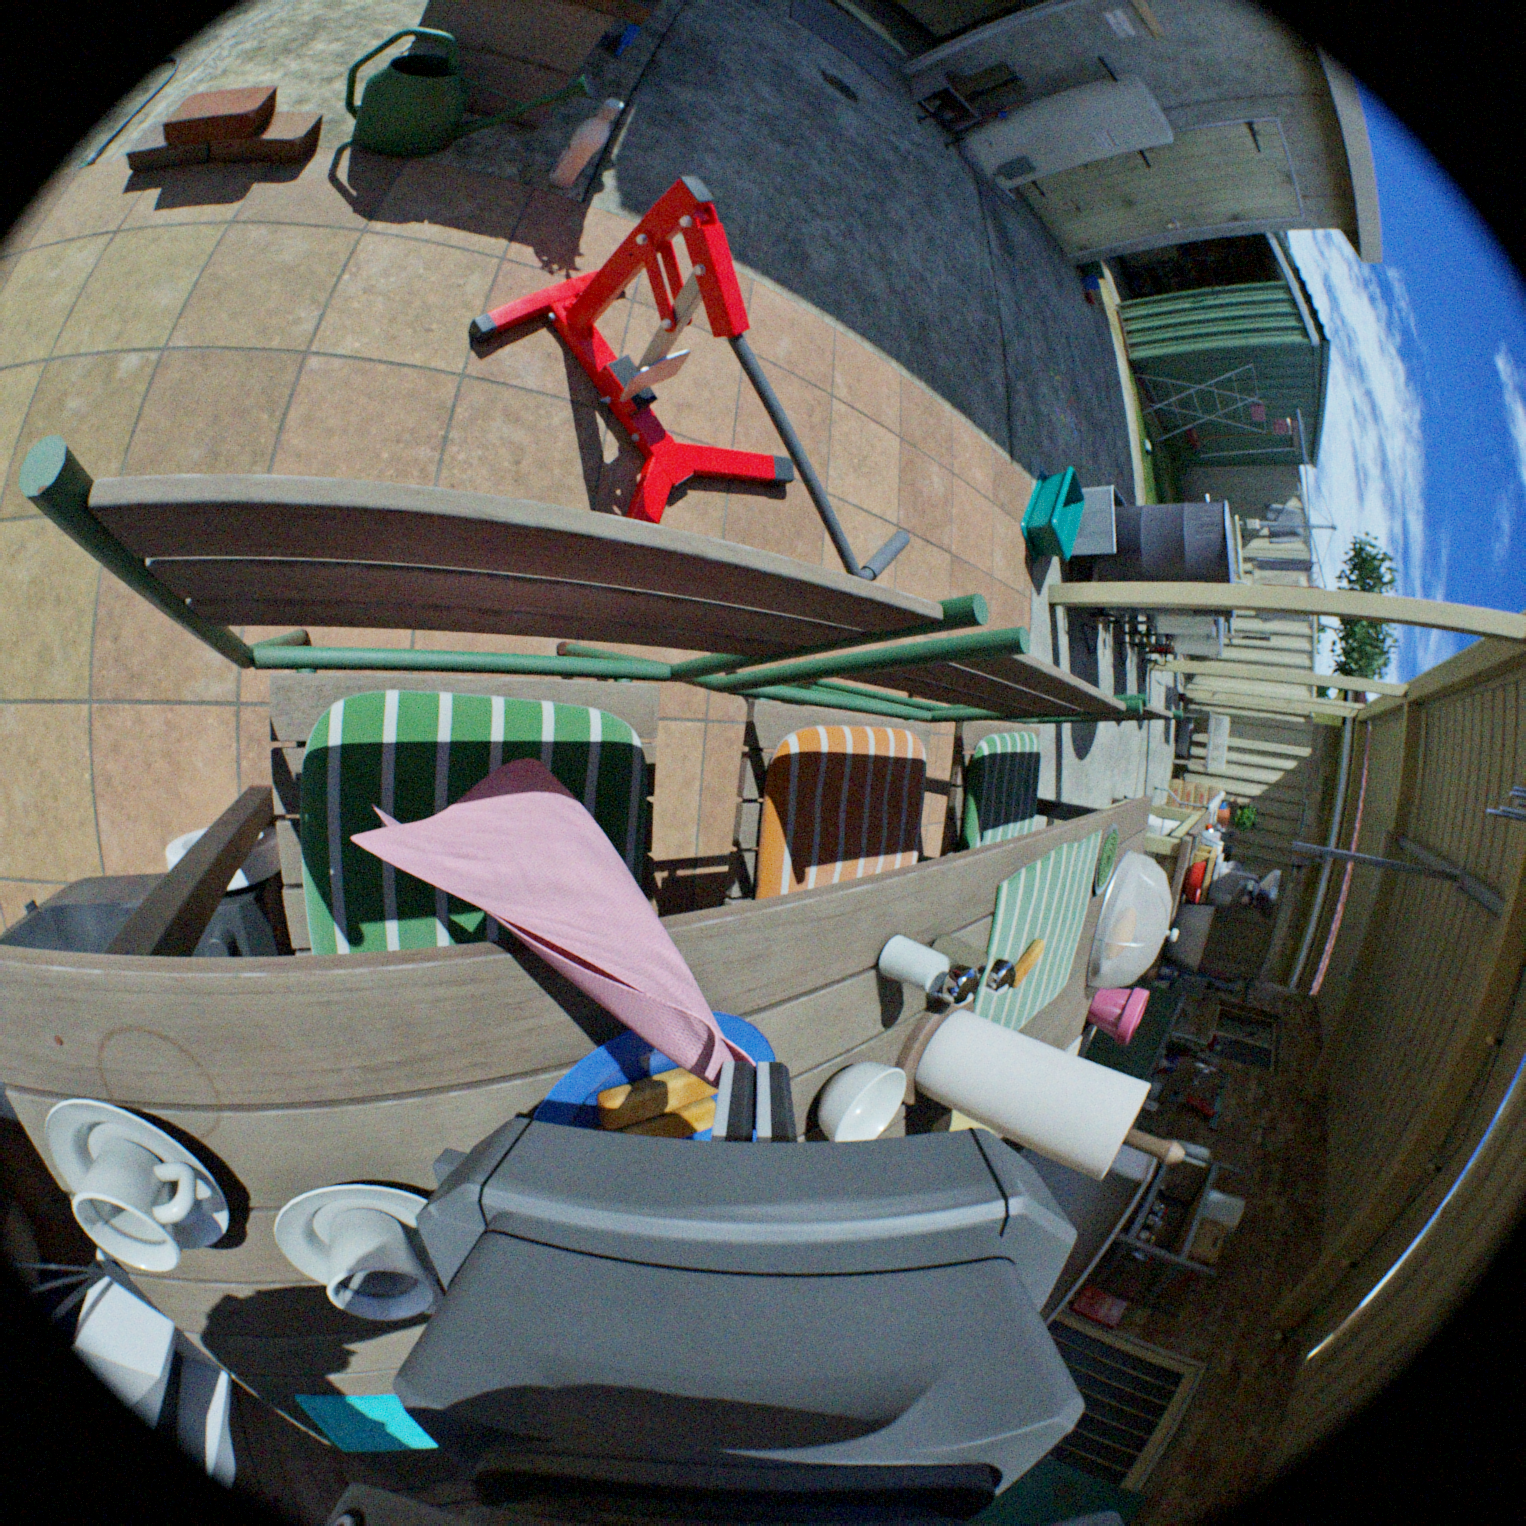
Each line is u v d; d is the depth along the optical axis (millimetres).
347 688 402
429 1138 217
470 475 809
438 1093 223
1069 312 2535
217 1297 101
